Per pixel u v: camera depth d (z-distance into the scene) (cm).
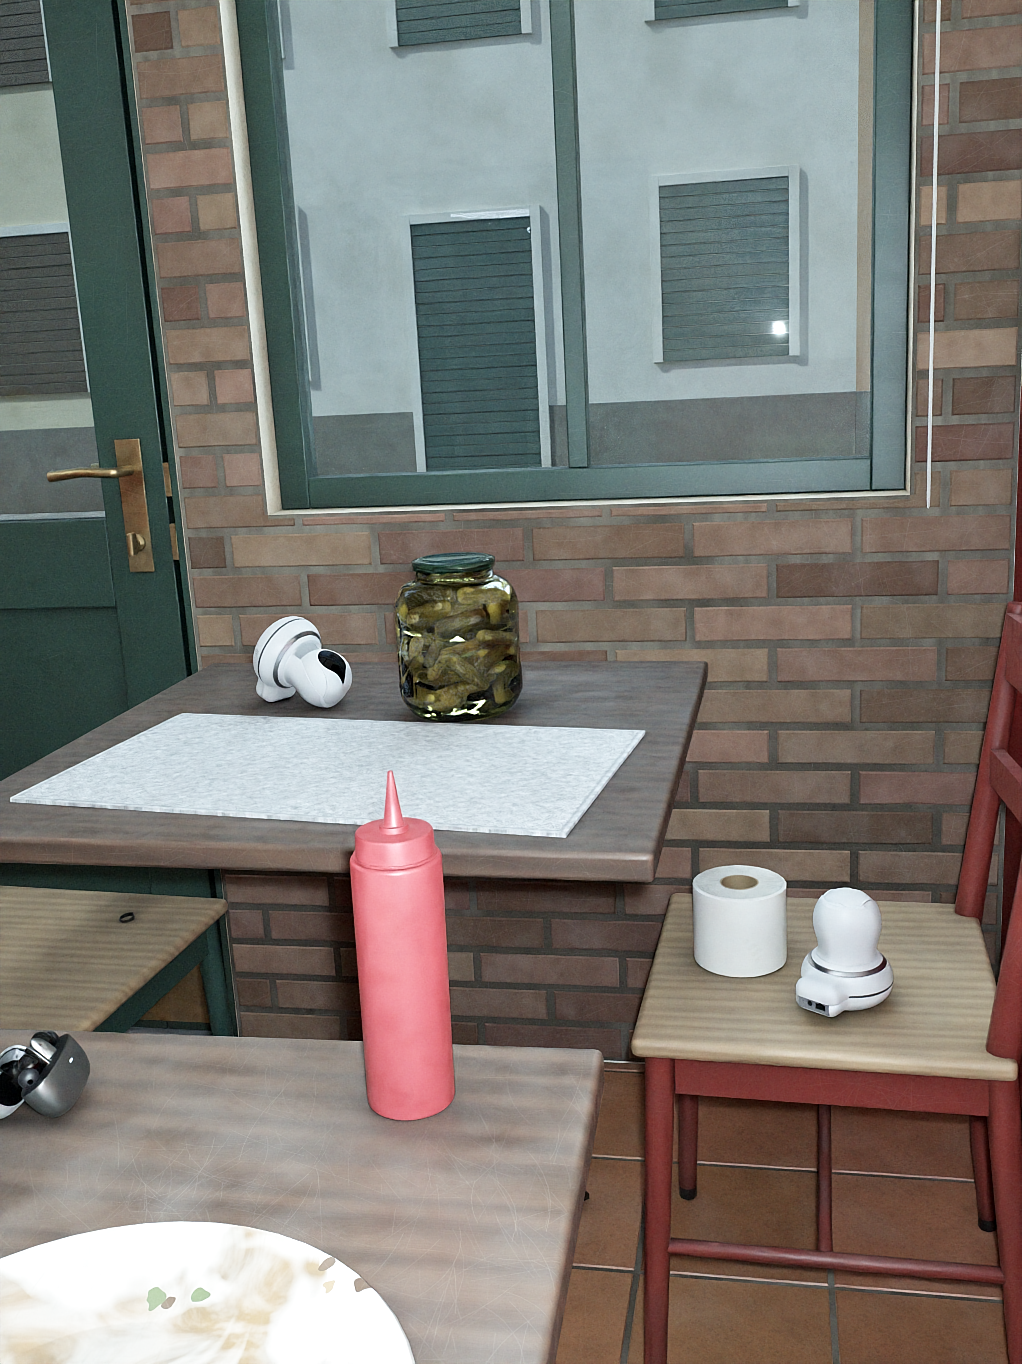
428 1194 71.4
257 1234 65.3
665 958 162.2
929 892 211.4
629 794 133.6
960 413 193.4
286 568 218.8
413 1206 70.5
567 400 210.1
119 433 219.8
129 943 174.8
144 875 240.4
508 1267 65.4
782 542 202.6
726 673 209.0
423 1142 76.2
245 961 237.8
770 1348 161.8
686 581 206.7
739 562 204.7
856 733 207.4
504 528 210.3
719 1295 171.2
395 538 213.9
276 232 211.8
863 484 204.1
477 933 227.9
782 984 154.1
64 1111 80.0
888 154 192.5
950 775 206.2
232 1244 65.0
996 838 207.2
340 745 154.7
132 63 204.0
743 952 155.2
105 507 223.4
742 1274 174.9
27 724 237.5
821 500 200.2
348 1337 58.8
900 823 209.5
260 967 237.5
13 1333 61.0
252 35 205.2
